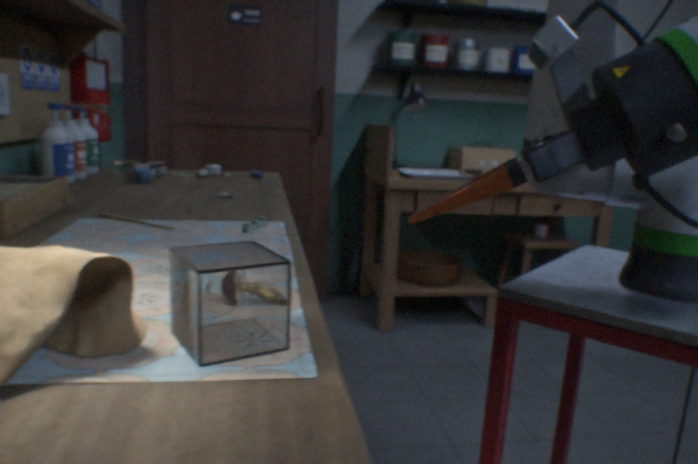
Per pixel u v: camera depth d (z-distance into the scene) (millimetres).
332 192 3229
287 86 2931
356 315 3030
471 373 2408
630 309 751
